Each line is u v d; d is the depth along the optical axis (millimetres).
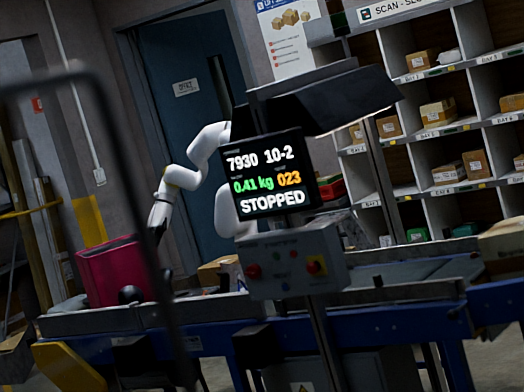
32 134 7463
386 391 3232
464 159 5266
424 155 5443
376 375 3230
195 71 7255
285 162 3095
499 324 3055
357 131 5592
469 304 2968
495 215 5554
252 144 3147
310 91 3184
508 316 2908
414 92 5460
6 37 6203
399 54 5394
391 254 3677
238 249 3250
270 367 3469
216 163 7286
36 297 7915
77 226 7451
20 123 7504
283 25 6017
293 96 3127
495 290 2910
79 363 3957
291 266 3149
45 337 4084
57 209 7523
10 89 1075
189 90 7173
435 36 5478
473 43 5124
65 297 7474
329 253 3059
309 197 3079
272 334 3397
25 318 7791
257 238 3196
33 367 4259
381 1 5216
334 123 3160
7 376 4323
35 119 7404
